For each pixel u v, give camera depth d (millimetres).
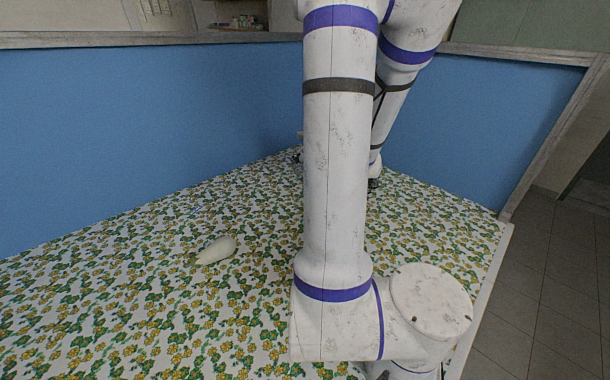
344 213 394
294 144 1703
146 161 1058
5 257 854
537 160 956
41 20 1100
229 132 1295
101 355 623
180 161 1167
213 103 1169
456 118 1124
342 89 345
